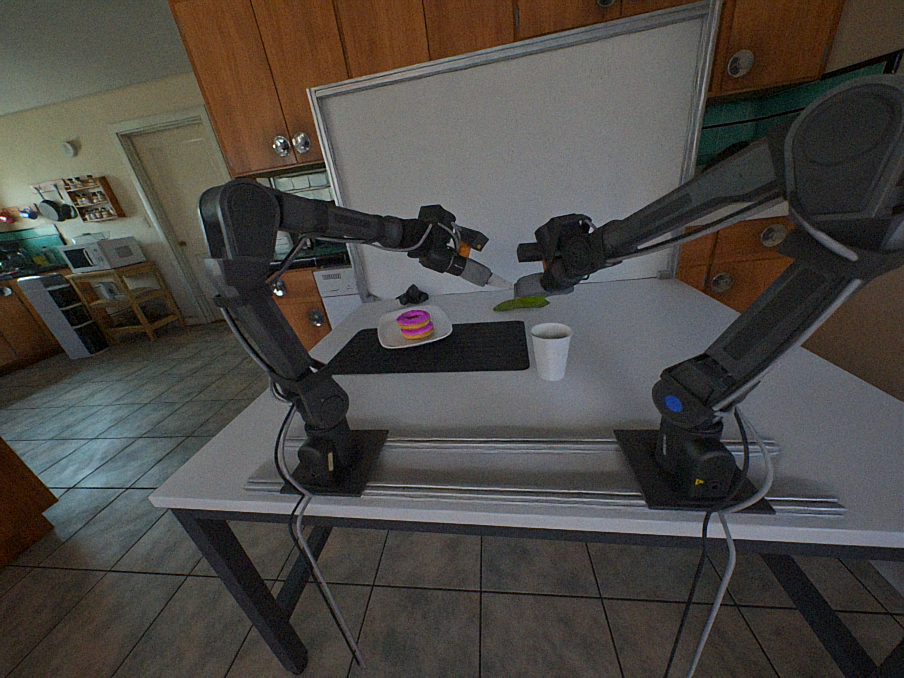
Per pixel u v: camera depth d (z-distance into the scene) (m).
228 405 2.094
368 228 0.490
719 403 0.330
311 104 1.119
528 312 1.079
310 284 1.554
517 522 0.442
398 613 0.930
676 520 0.402
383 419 0.661
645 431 0.507
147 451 1.768
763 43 1.201
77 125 3.057
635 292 1.116
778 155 0.250
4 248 3.360
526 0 1.224
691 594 0.388
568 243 0.489
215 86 1.462
